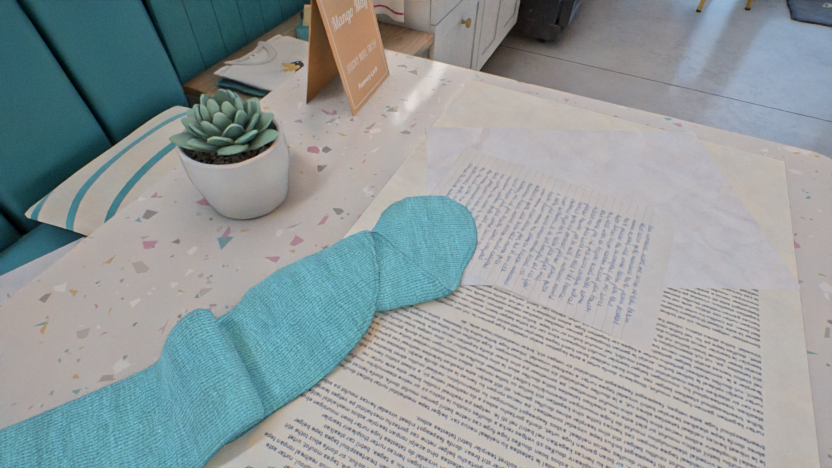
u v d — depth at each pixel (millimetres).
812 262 377
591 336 323
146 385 283
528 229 389
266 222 390
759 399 296
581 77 2063
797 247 387
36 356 302
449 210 394
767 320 336
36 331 315
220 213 387
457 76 565
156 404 275
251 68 1073
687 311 340
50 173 772
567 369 306
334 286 316
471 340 319
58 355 303
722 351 318
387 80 554
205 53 1101
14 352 304
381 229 377
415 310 334
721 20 2533
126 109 860
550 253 371
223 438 248
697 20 2524
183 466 250
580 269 362
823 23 2520
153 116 917
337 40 455
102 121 841
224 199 362
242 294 340
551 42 2292
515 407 288
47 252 740
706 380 303
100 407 274
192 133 348
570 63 2149
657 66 2153
